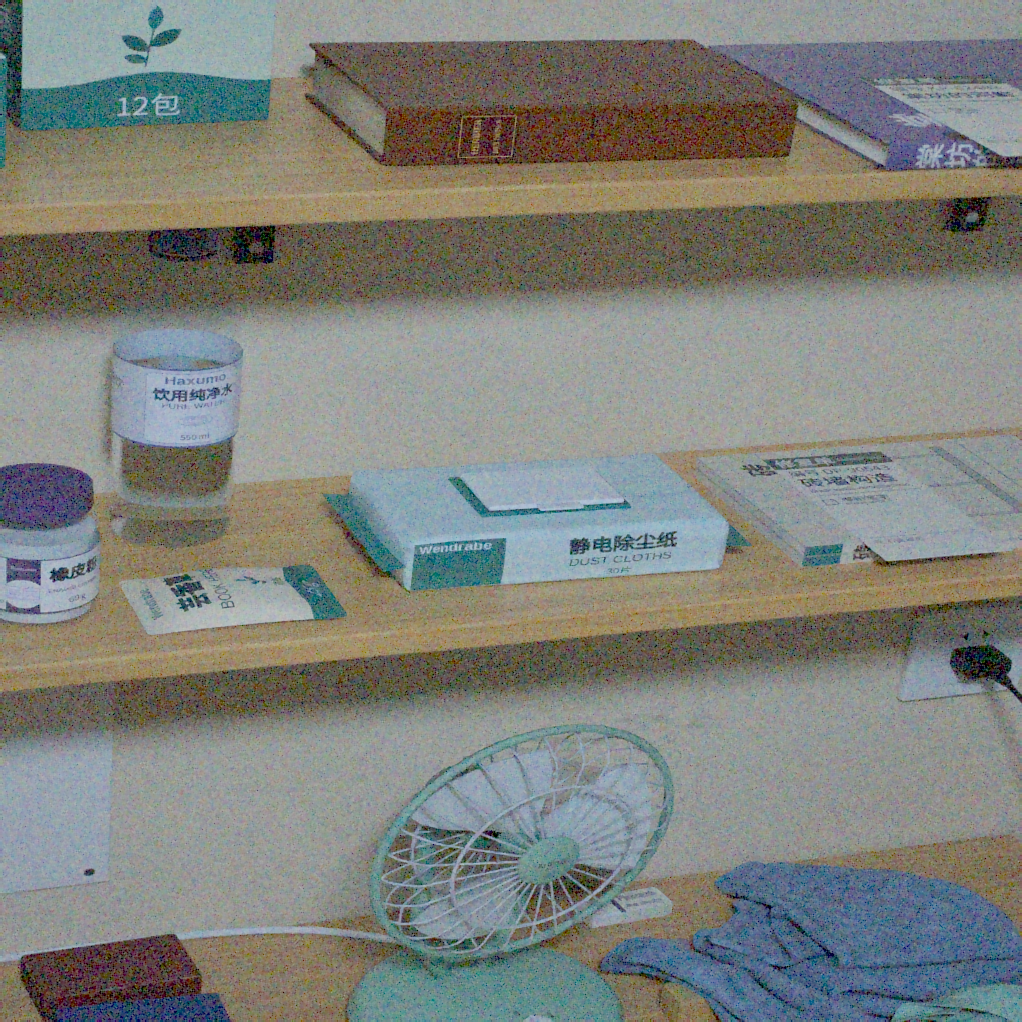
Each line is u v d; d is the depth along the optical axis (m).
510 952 1.746
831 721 1.866
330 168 1.305
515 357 1.613
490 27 1.485
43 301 1.491
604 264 1.596
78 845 1.708
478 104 1.313
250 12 1.338
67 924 1.747
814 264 1.645
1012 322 1.720
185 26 1.329
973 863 1.936
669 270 1.613
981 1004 1.693
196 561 1.489
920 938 1.761
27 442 1.538
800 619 1.803
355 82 1.339
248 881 1.777
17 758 1.654
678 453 1.682
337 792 1.758
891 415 1.730
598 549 1.488
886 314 1.684
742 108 1.350
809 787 1.895
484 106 1.312
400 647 1.432
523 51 1.417
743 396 1.684
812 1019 1.701
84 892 1.737
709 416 1.684
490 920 1.648
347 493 1.590
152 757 1.693
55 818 1.690
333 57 1.379
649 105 1.336
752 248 1.623
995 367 1.736
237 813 1.741
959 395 1.739
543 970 1.726
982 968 1.761
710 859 1.903
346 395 1.589
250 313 1.538
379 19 1.461
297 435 1.594
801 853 1.929
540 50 1.422
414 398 1.606
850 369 1.699
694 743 1.836
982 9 1.581
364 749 1.745
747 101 1.354
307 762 1.736
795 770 1.881
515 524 1.480
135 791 1.704
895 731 1.891
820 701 1.852
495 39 1.490
